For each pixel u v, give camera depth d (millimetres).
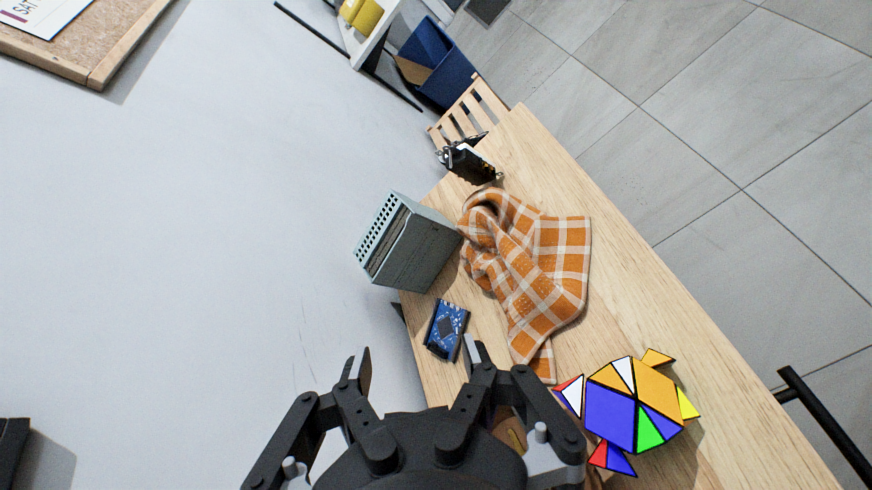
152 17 506
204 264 341
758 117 865
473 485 88
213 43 619
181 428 244
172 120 428
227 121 508
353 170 701
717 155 916
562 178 372
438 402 408
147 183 348
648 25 1166
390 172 831
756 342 756
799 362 693
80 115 336
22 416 186
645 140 1073
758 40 905
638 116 1109
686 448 235
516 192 412
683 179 964
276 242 430
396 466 119
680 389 248
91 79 357
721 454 220
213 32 645
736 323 793
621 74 1193
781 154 810
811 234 733
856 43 740
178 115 442
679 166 980
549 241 351
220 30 670
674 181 980
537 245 353
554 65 1429
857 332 638
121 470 206
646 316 278
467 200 414
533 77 1497
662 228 971
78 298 245
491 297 396
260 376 312
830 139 745
